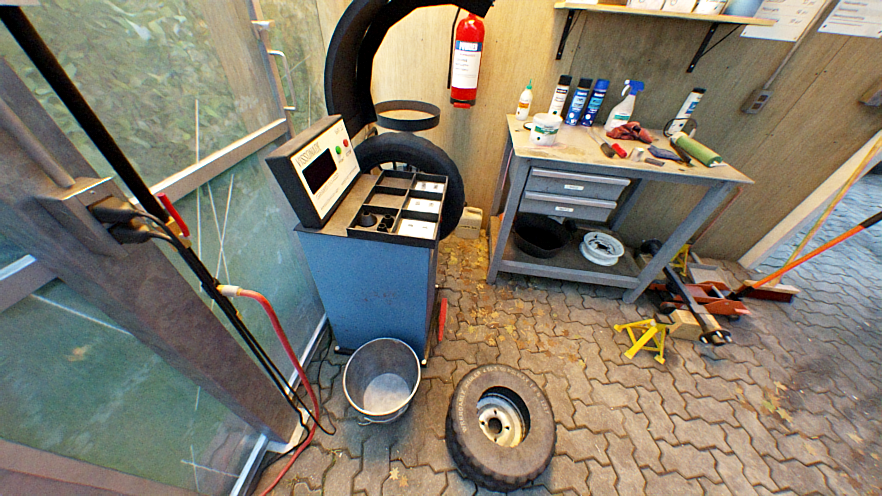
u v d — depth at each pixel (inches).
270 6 86.40
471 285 69.49
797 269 81.82
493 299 66.48
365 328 47.50
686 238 53.47
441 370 52.69
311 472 40.11
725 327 64.25
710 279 76.02
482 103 63.93
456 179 46.75
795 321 66.70
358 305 43.11
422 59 59.73
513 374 44.46
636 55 54.41
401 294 39.78
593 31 52.91
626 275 64.44
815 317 67.97
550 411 40.66
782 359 58.54
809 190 66.77
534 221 75.03
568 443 44.77
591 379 53.15
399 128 54.17
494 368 45.05
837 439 47.17
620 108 60.85
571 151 48.64
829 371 57.06
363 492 38.98
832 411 50.76
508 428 45.95
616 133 54.18
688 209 74.34
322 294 42.43
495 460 35.71
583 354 56.93
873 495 41.29
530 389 42.81
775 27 48.93
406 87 63.80
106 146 15.23
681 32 51.25
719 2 43.41
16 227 13.87
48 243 14.44
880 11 45.72
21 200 13.08
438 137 70.50
